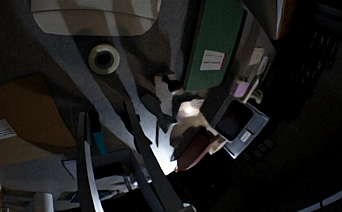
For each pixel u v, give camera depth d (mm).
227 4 216
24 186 166
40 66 117
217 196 2527
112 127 286
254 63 585
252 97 885
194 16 225
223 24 252
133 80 246
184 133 552
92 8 118
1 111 83
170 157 657
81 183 53
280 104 2193
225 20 247
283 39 1787
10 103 95
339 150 736
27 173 166
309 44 1258
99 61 181
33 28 81
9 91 88
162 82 270
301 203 885
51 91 150
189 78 304
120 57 200
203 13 205
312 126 1495
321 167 1015
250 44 437
